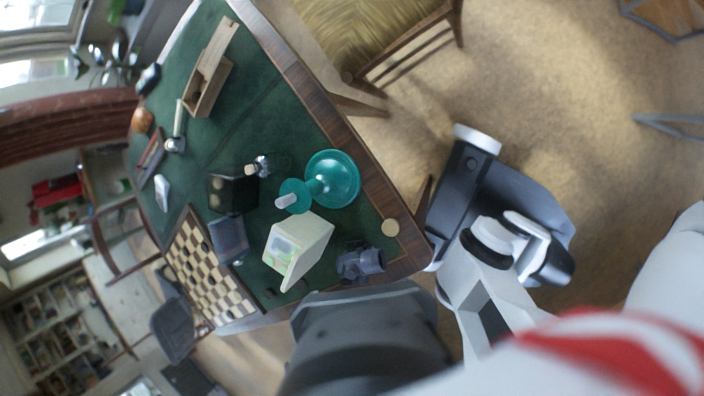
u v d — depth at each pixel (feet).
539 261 2.141
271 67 1.390
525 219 2.306
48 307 4.578
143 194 2.464
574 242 2.770
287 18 3.585
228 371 8.371
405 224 1.344
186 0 3.611
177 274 2.499
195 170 1.896
